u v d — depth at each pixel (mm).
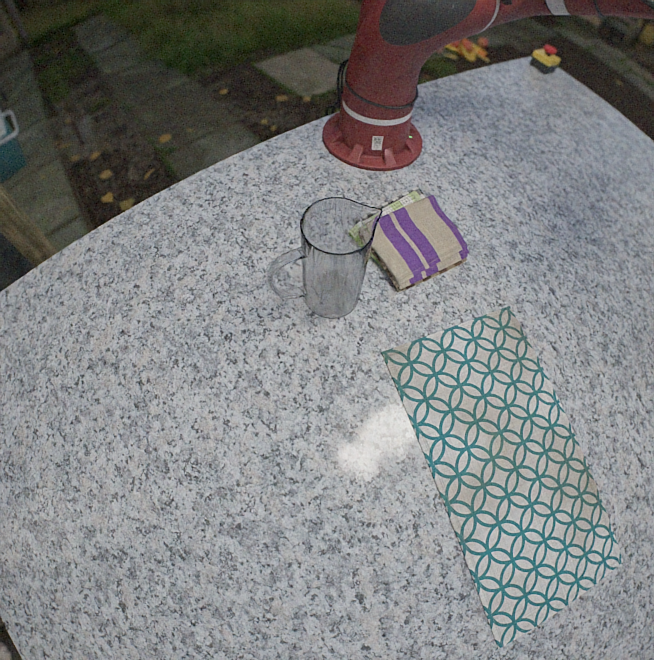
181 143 1728
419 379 500
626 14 324
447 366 508
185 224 613
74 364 504
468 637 357
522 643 347
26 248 917
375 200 638
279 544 412
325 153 690
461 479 443
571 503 422
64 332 526
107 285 562
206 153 1689
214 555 404
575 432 467
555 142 746
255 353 517
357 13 2402
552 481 437
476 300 556
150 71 2092
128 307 545
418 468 452
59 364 503
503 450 457
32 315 538
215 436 467
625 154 758
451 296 558
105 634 348
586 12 366
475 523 418
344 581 394
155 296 553
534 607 366
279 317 540
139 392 489
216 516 425
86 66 2221
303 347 521
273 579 394
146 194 1580
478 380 499
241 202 633
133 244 596
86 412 474
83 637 342
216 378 501
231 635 362
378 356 516
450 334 529
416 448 463
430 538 415
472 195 651
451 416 478
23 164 1709
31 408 472
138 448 457
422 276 559
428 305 551
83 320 535
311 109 1848
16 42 2425
